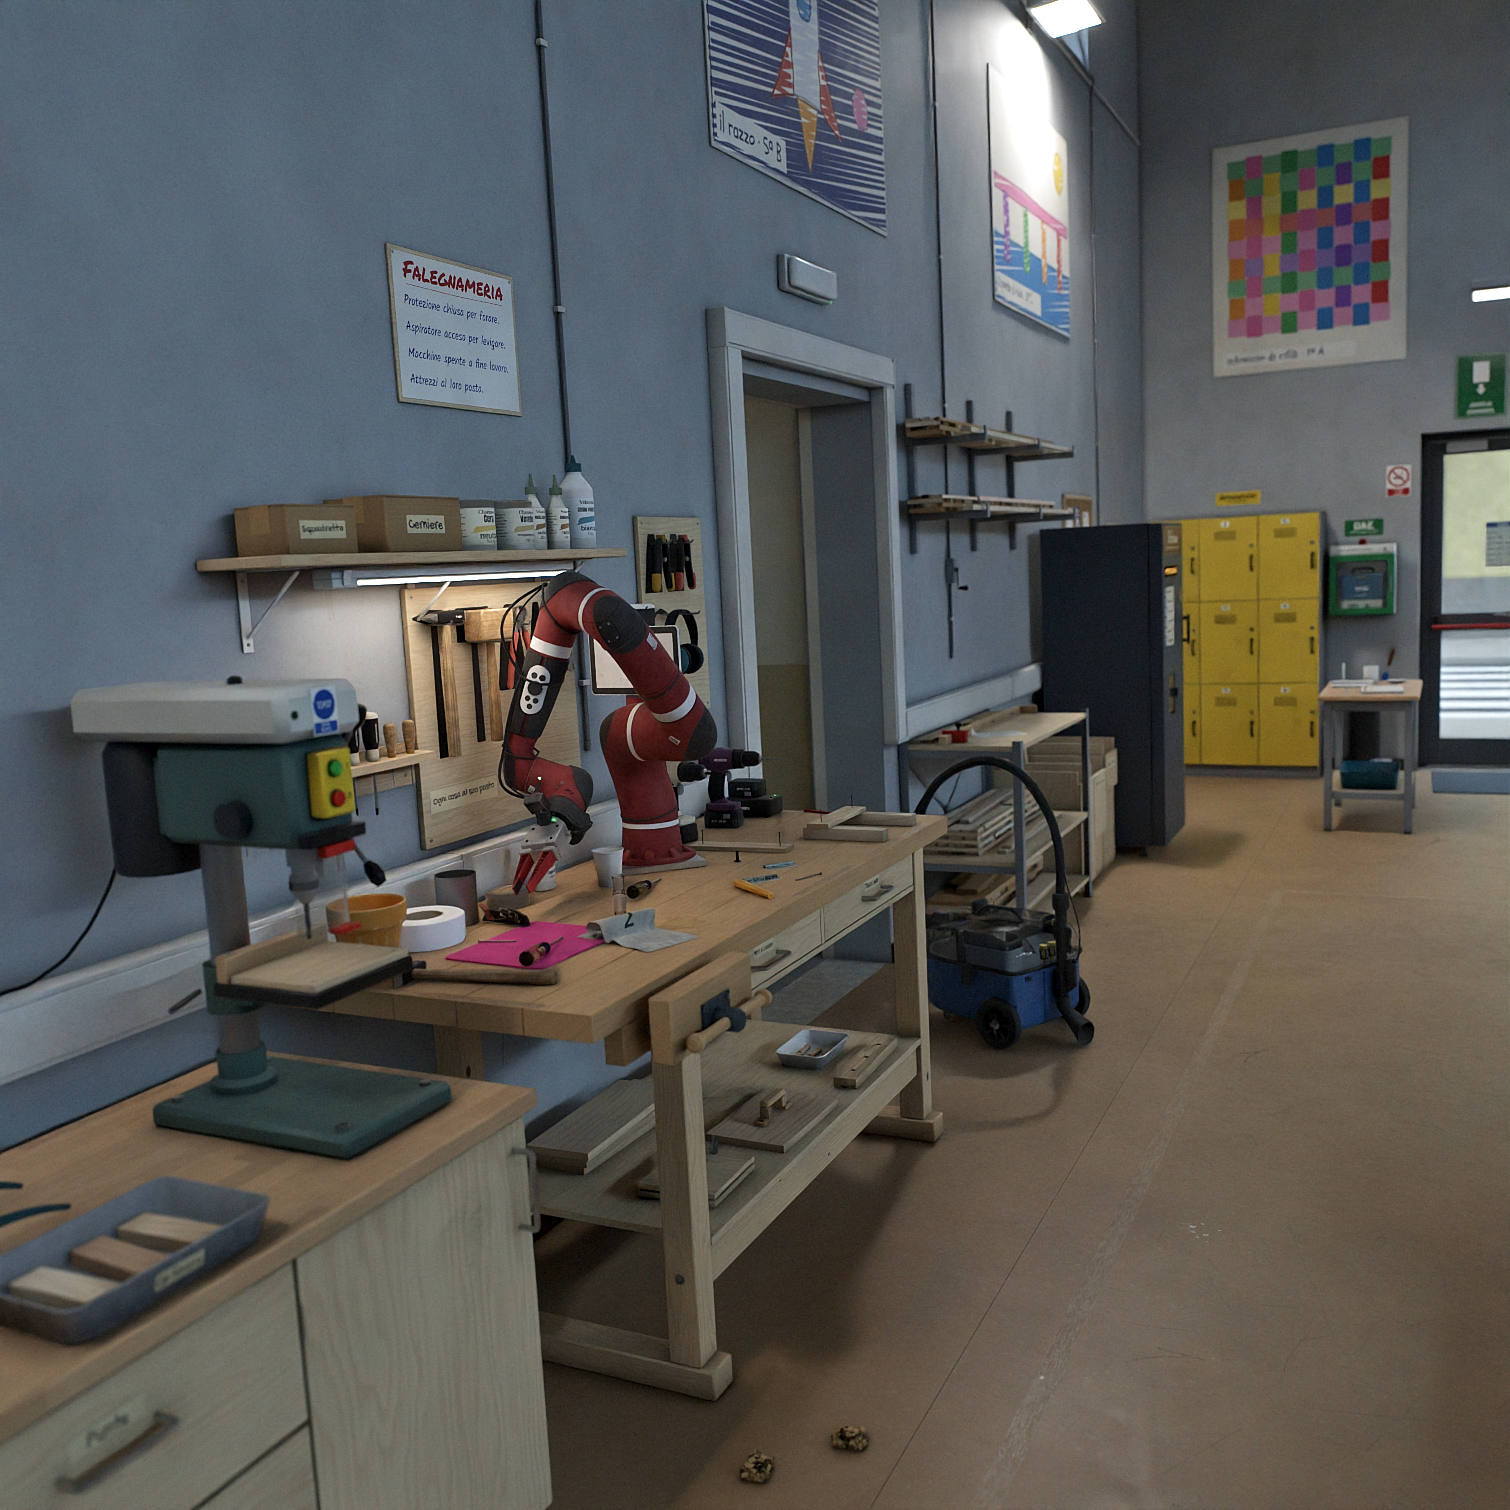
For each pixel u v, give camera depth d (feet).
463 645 10.323
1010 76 22.946
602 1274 10.703
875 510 17.794
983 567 21.981
